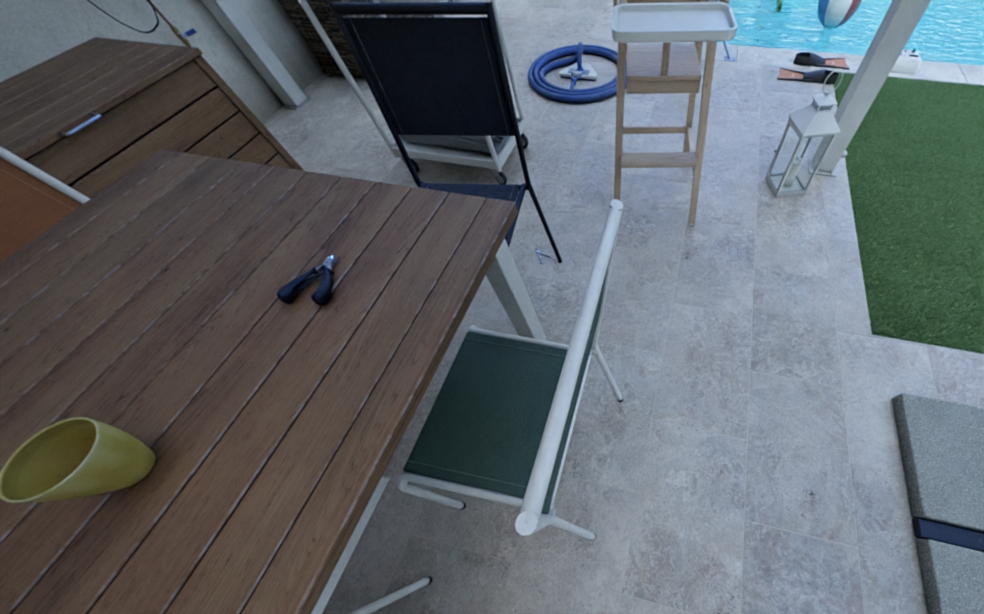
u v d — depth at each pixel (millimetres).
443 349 517
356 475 419
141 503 407
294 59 2310
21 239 720
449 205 649
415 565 1033
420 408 1269
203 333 521
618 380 1310
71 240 621
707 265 1576
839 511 1085
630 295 1502
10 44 1370
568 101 2237
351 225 628
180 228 631
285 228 627
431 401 1282
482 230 616
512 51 2622
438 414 778
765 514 1084
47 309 547
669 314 1451
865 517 1076
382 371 487
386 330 518
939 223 1699
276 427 449
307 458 429
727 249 1621
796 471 1144
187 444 440
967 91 2257
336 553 390
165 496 411
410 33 875
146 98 1334
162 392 475
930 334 1400
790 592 987
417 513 1101
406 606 986
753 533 1060
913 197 1792
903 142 2019
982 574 953
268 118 2226
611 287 1524
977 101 2203
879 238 1657
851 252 1600
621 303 1482
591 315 394
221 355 502
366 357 496
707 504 1100
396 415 454
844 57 2494
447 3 826
